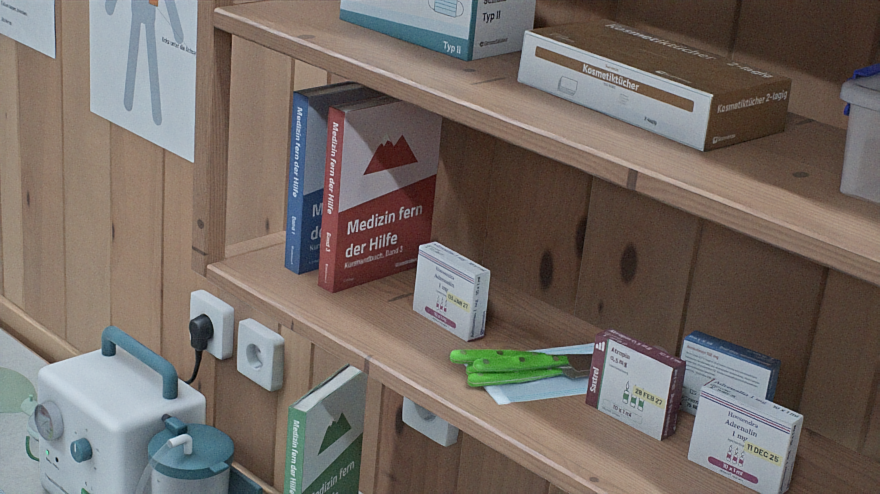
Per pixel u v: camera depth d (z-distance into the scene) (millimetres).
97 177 2304
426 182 1614
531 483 1716
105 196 2298
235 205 2038
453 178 1697
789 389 1413
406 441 1873
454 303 1488
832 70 1301
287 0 1551
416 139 1577
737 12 1363
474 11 1362
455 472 1815
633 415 1342
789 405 1417
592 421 1351
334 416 1764
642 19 1444
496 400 1370
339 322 1502
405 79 1306
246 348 2062
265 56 1911
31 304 2573
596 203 1543
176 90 2079
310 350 1984
